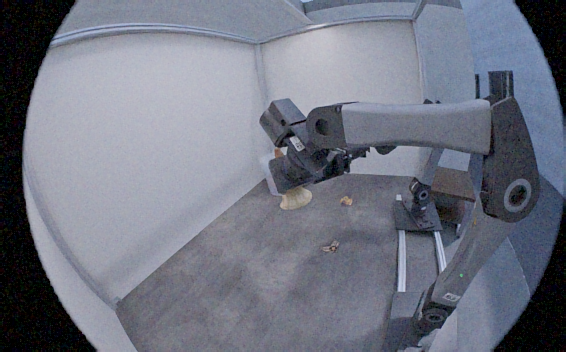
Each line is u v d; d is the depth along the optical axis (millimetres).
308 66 936
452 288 153
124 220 405
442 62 1646
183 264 529
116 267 336
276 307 383
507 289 414
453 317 199
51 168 162
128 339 174
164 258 532
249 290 440
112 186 375
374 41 735
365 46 766
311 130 252
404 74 740
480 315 422
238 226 741
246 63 941
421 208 550
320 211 778
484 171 137
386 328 269
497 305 380
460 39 1351
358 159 1028
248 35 1140
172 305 356
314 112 237
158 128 533
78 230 235
